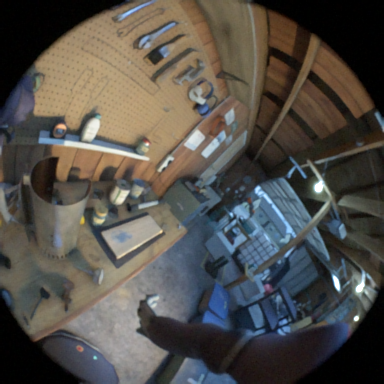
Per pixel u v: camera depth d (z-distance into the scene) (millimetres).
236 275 3008
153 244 734
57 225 200
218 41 296
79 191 553
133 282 1232
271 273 3766
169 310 1227
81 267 338
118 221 655
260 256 3145
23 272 108
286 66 466
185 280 1814
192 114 833
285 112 1036
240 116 1442
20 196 108
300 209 2362
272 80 807
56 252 246
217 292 1662
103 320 657
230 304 1974
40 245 208
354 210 1286
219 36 250
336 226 1099
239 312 1654
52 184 265
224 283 2406
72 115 283
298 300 3556
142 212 870
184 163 1548
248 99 725
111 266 447
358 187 996
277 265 1630
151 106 553
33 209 147
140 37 163
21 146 147
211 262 2700
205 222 4158
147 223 795
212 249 2943
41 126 187
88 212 530
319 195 1627
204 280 2096
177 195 1784
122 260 506
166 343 90
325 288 2614
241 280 1853
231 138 1957
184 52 328
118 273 448
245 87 610
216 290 1685
